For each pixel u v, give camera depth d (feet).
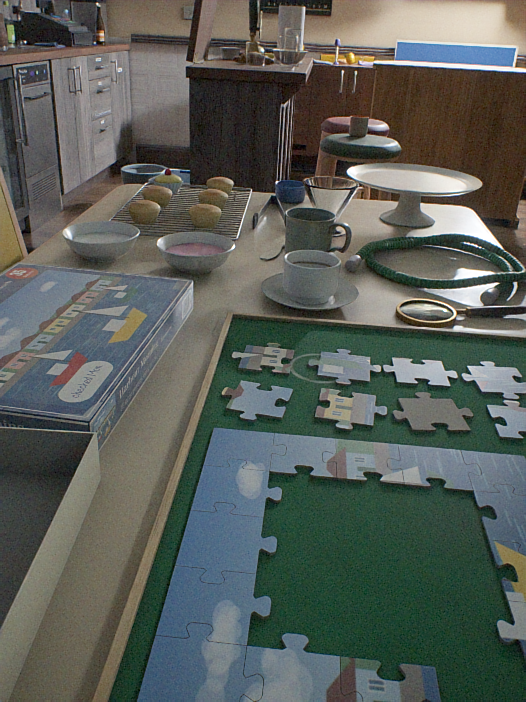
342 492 1.805
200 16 7.938
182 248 3.453
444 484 1.858
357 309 3.032
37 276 2.836
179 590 1.458
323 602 1.458
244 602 1.436
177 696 1.230
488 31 15.405
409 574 1.545
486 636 1.396
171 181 4.568
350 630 1.394
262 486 1.798
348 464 1.906
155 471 1.882
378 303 3.110
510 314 3.021
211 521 1.663
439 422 2.134
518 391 2.344
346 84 14.958
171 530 1.641
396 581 1.523
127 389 2.150
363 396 2.262
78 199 13.891
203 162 8.233
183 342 2.640
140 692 1.233
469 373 2.471
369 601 1.466
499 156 12.844
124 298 2.660
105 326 2.412
